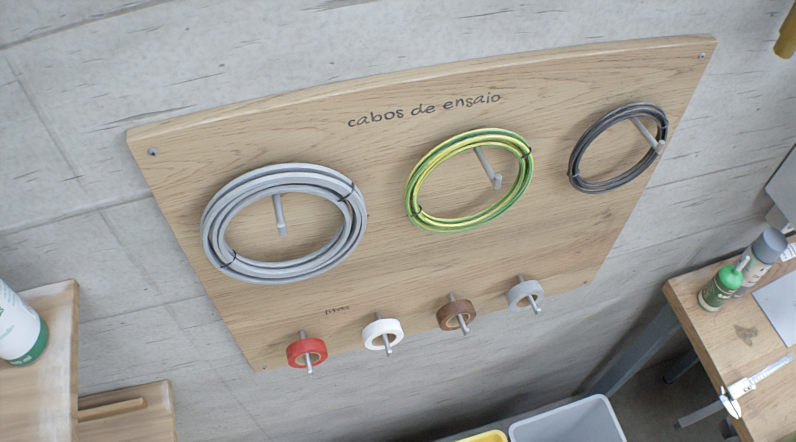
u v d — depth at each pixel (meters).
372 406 1.277
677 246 1.036
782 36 0.540
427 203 0.643
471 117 0.544
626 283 1.110
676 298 1.097
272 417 1.157
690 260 1.128
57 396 0.505
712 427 1.772
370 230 0.654
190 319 0.739
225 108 0.464
